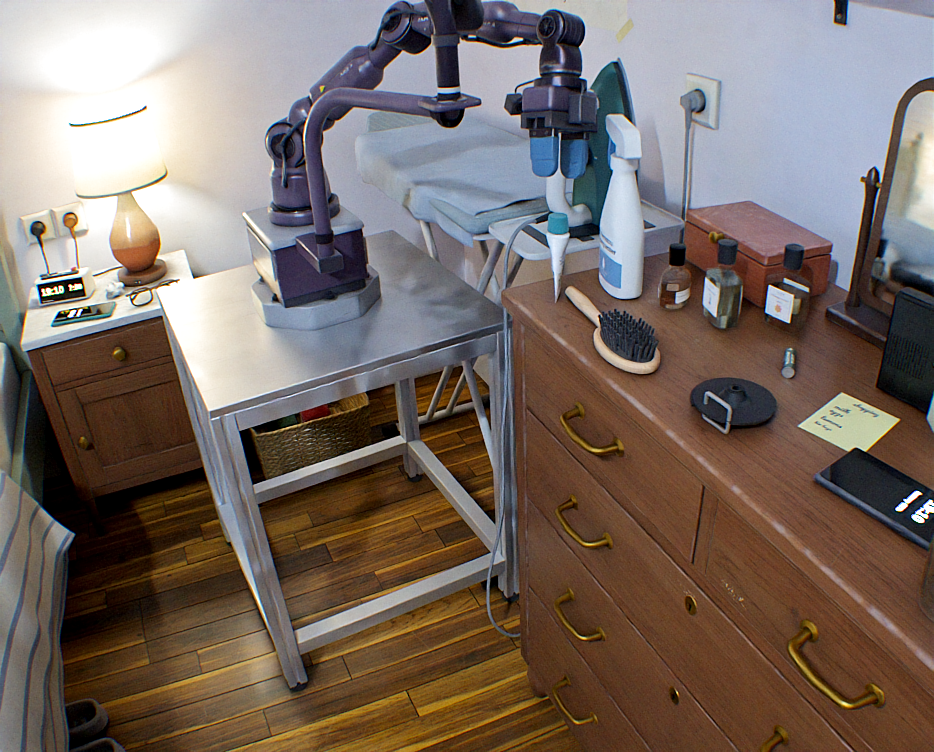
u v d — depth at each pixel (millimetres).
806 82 1067
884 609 583
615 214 1024
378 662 1638
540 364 1092
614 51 1481
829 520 678
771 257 991
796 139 1122
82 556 1934
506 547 1674
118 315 1756
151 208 2028
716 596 827
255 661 1645
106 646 1675
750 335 973
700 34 1243
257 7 1898
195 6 1830
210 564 1908
